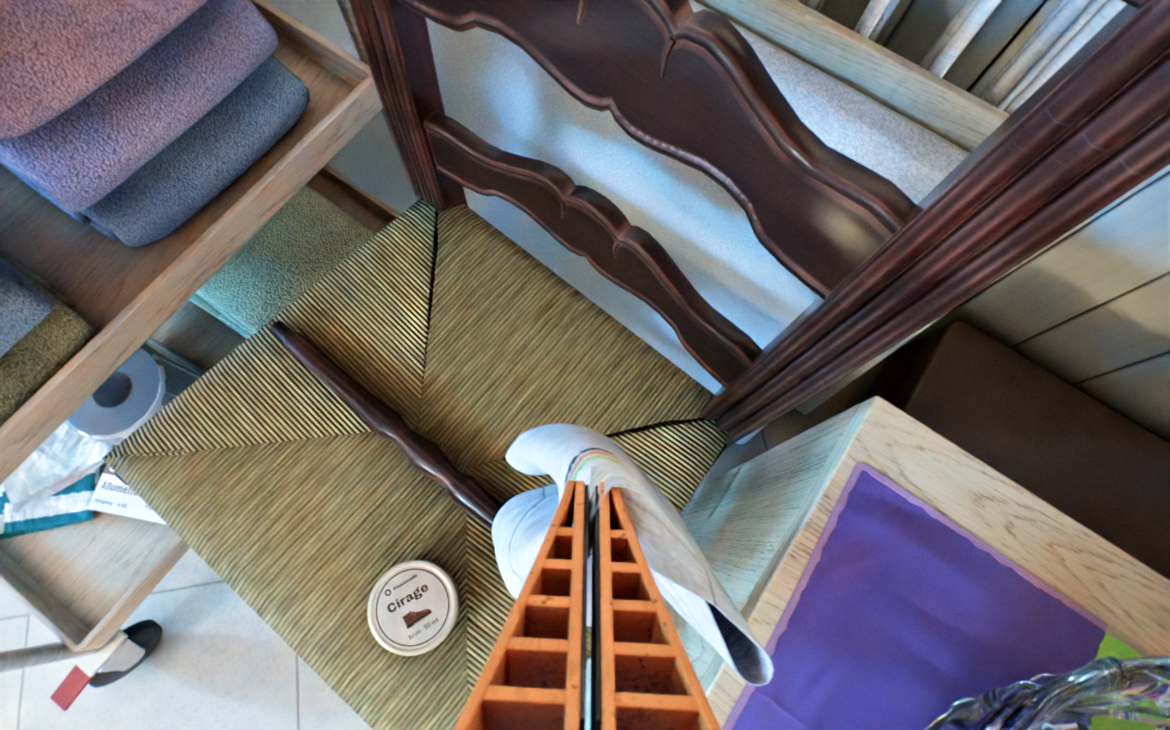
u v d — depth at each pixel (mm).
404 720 470
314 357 537
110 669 800
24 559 768
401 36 425
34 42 391
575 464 165
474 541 515
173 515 514
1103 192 206
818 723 352
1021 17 564
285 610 491
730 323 455
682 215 683
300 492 520
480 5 365
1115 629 373
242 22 487
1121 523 808
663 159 640
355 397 527
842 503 392
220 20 478
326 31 819
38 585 759
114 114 450
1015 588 379
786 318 705
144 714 867
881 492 395
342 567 502
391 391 554
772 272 666
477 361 563
